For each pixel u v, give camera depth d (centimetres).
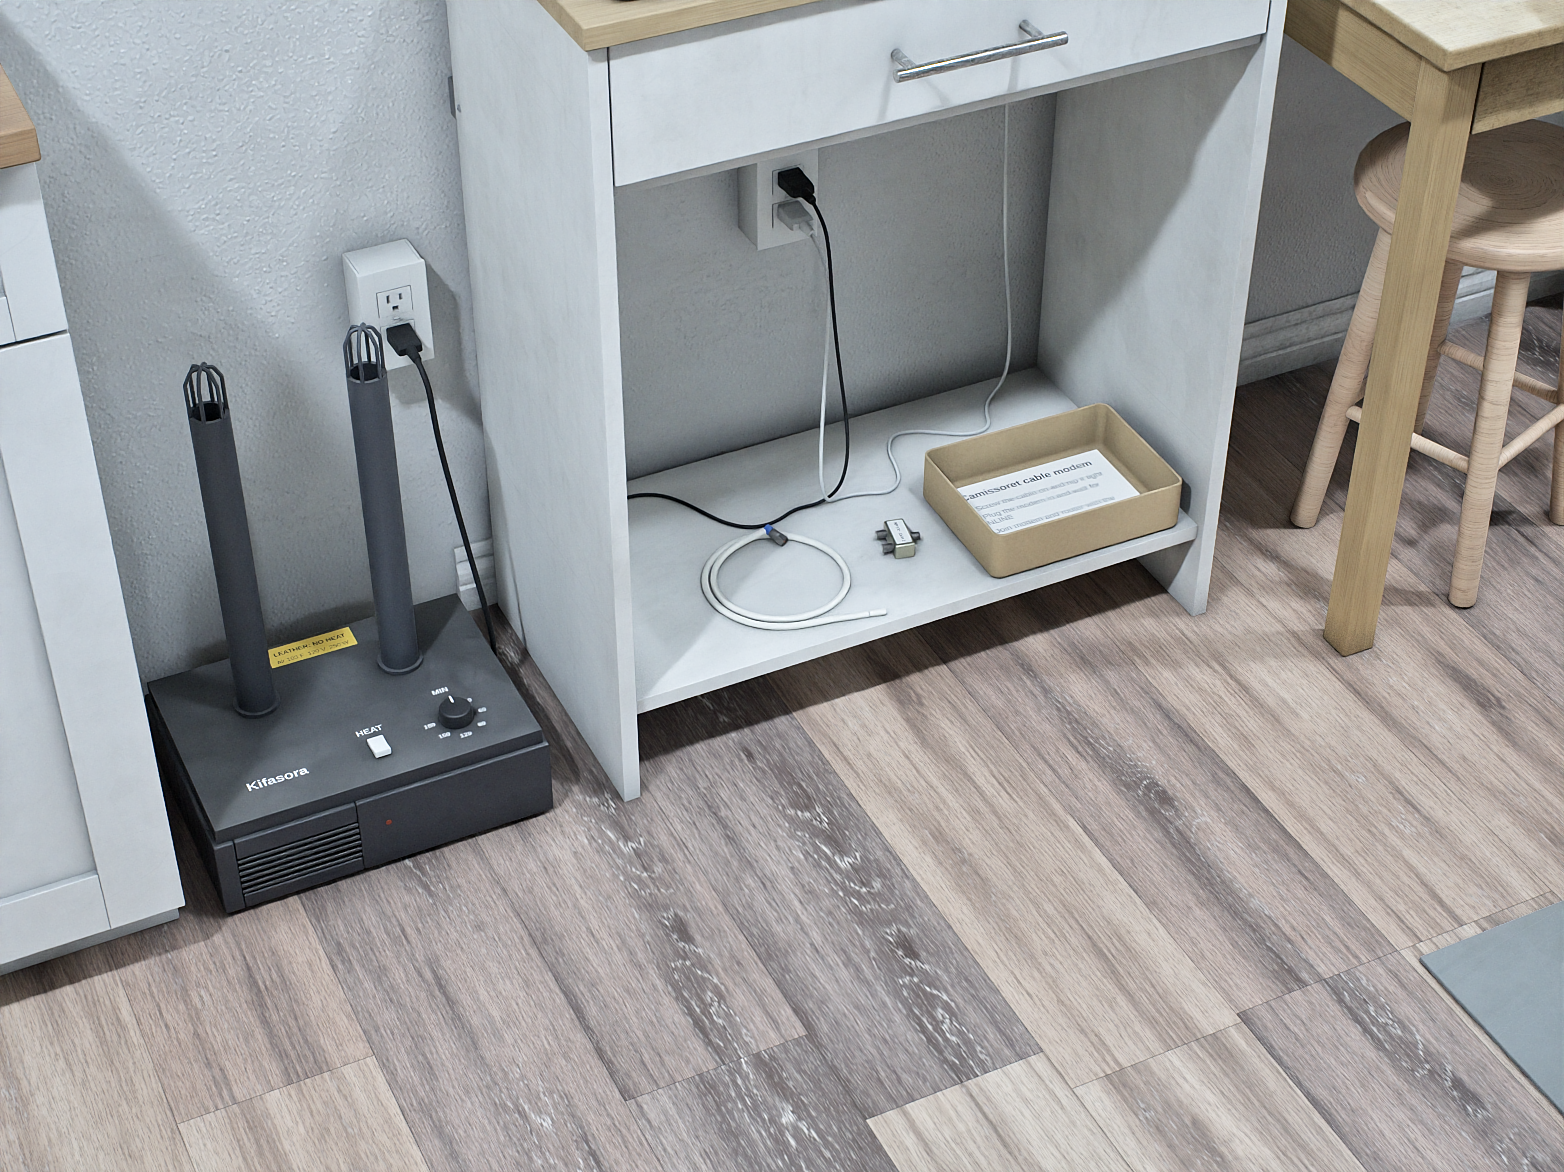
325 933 247.7
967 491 282.1
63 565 211.8
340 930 248.0
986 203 287.2
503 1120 229.9
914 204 282.7
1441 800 262.5
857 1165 226.0
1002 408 295.9
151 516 261.6
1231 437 312.4
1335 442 290.4
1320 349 323.9
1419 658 280.0
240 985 242.4
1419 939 247.3
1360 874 254.2
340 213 251.3
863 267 284.6
